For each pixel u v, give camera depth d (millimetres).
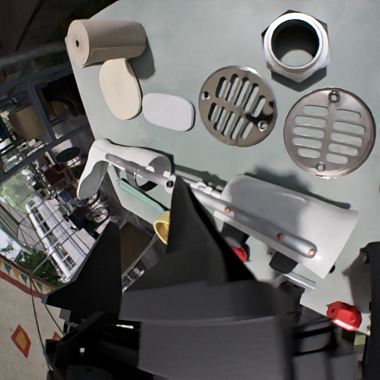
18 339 1529
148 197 477
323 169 163
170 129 275
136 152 300
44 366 1649
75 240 7857
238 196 187
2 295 1731
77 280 96
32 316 2216
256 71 136
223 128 219
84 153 2497
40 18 600
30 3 404
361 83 84
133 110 276
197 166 300
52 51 342
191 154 288
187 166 315
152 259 4438
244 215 175
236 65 141
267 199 172
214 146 249
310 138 153
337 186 166
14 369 1092
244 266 67
